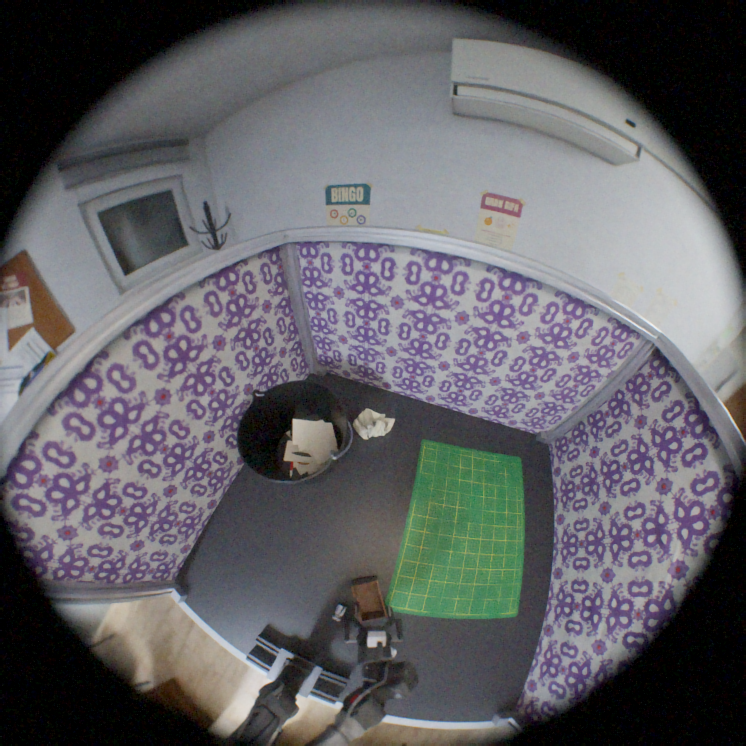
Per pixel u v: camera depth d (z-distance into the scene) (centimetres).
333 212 94.9
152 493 28.4
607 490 29.2
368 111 46.1
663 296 34.8
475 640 23.3
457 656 20.6
